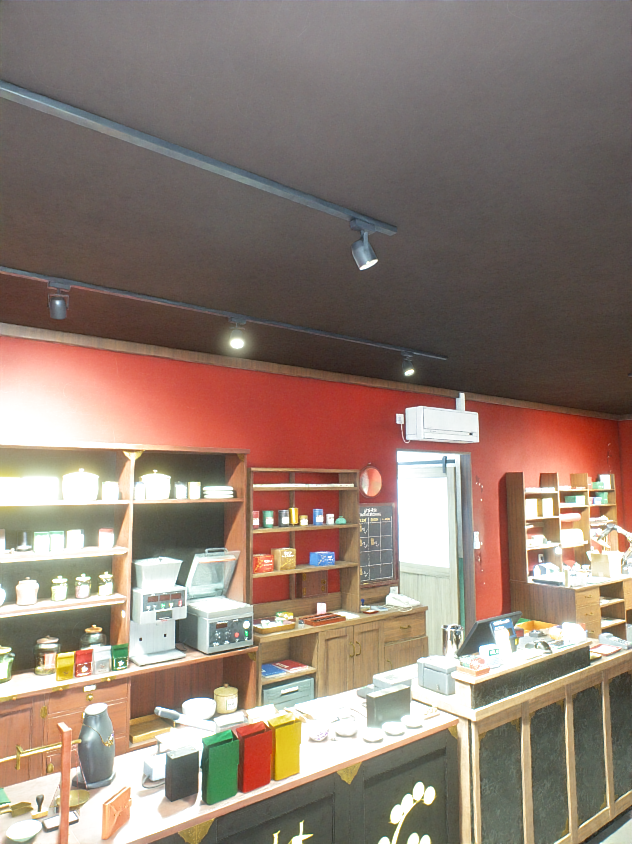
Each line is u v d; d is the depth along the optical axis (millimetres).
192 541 3874
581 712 3037
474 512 5718
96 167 1683
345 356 4161
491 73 1304
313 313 3123
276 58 1256
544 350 3995
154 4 1111
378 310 3074
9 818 1751
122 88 1348
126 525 3403
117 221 2028
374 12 1133
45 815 1762
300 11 1131
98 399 3591
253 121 1475
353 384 4896
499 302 2945
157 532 3733
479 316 3188
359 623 4237
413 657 4552
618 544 7021
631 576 6116
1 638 3144
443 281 2640
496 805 2556
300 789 2000
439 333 3542
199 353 3993
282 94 1373
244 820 1861
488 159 1651
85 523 3467
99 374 3609
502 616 2965
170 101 1396
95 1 1103
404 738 2314
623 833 3115
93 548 3340
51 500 3215
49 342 3432
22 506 3267
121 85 1338
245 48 1227
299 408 4528
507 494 6054
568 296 2853
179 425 3904
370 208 1943
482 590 5686
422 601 6005
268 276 2570
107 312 3087
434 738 2418
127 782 1971
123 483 3484
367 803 2181
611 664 3209
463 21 1156
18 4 1107
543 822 2754
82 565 3435
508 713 2645
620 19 1149
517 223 2056
